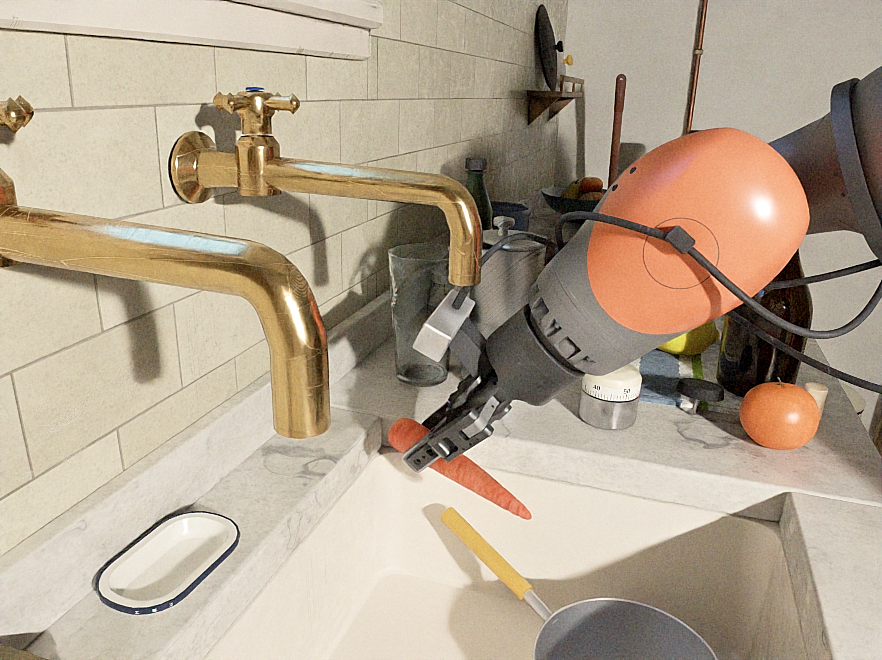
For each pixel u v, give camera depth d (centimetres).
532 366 52.2
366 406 74.3
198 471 55.8
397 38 87.0
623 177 48.2
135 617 43.6
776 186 41.3
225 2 51.6
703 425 72.5
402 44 88.8
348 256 82.3
